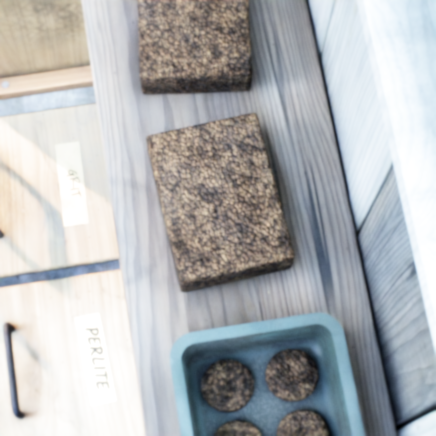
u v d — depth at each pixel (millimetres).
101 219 1222
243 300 752
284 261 730
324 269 759
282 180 777
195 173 742
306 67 803
